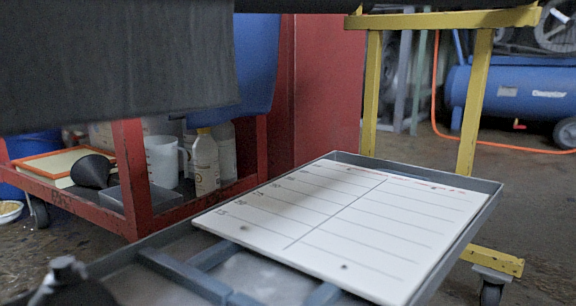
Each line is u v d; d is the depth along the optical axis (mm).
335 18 1221
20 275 1138
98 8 461
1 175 1318
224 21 600
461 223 674
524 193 1621
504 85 2196
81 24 449
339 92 1324
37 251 1248
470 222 741
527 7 747
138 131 881
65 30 437
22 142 1521
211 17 581
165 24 527
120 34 487
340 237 629
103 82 476
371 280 527
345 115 1385
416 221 679
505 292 1050
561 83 2066
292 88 1134
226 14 600
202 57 580
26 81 421
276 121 1201
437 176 904
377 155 2073
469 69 2307
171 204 1031
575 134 2058
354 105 1421
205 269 594
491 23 779
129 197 908
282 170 1238
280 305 528
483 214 723
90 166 1195
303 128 1200
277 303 532
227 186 1139
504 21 767
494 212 1465
